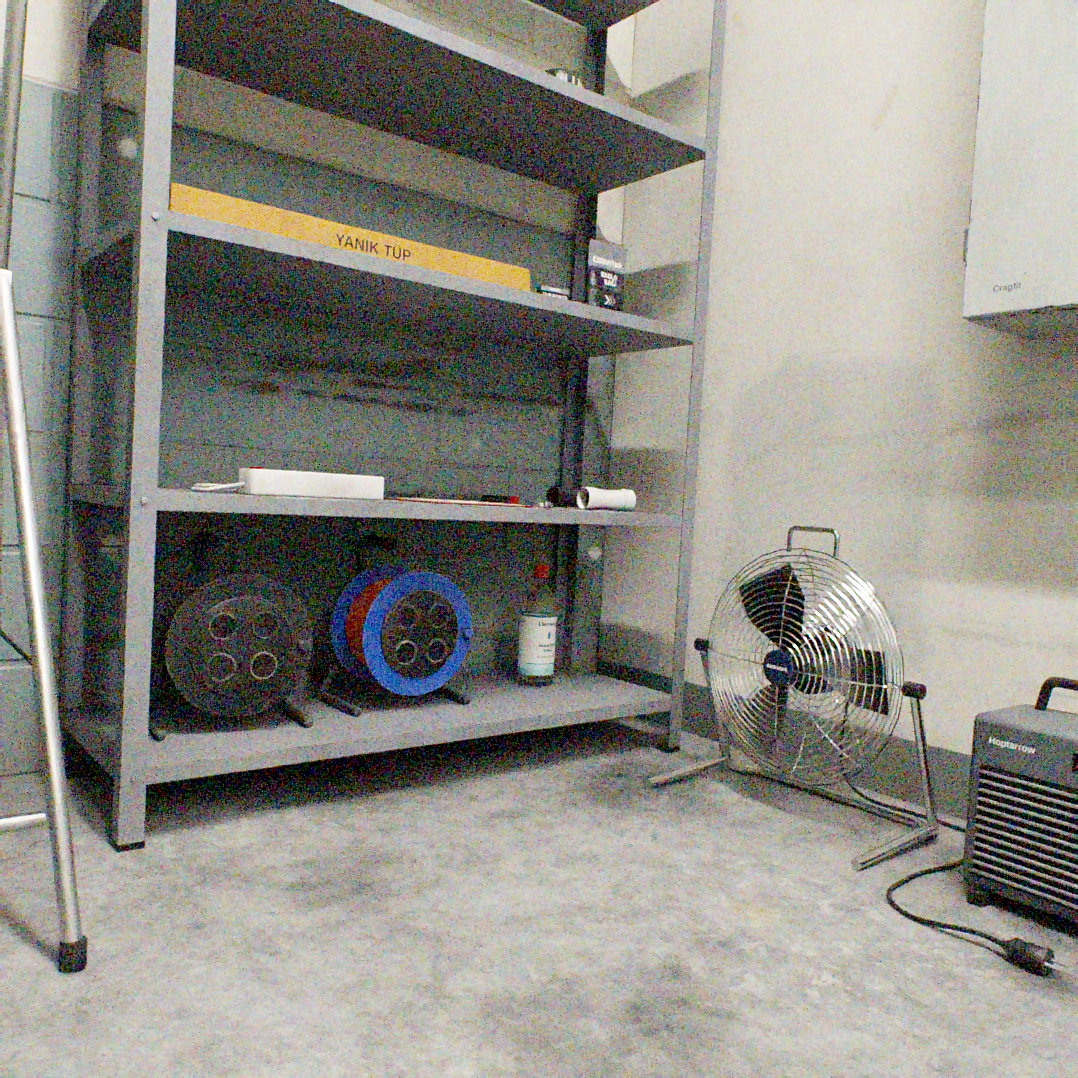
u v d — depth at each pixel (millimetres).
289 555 1932
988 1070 928
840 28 1928
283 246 1430
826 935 1203
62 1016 931
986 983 1102
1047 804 1254
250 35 1575
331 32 1549
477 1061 896
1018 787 1285
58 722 1059
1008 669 1636
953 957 1163
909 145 1802
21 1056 865
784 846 1512
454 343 2142
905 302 1802
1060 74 1365
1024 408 1622
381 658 1727
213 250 1432
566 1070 890
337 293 1704
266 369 1874
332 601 1998
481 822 1543
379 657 1724
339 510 1517
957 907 1313
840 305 1916
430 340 2102
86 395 1653
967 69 1713
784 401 2022
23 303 1603
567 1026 964
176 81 1734
